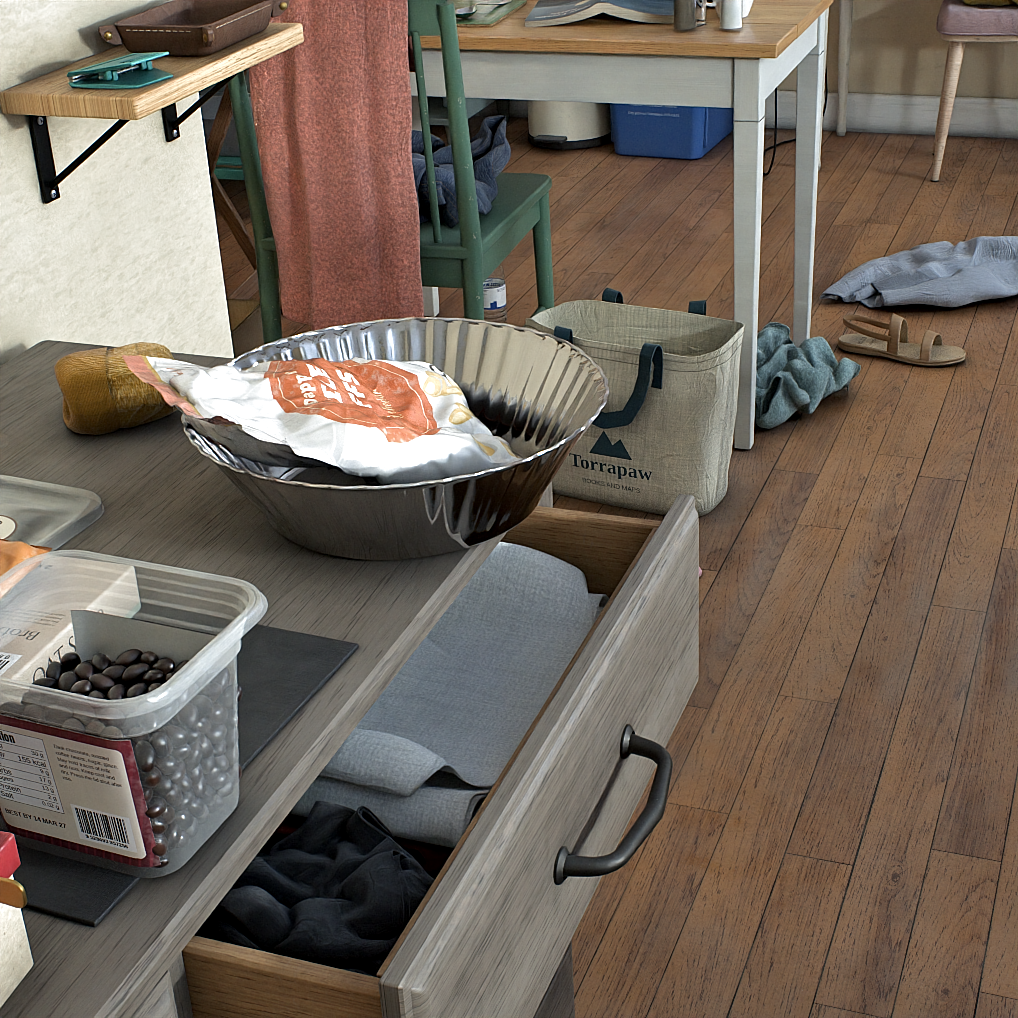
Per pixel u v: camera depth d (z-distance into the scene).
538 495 1.068
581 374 1.122
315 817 0.930
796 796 2.145
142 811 0.749
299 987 0.810
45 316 1.457
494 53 2.890
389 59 2.571
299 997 0.813
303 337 1.189
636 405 2.748
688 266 3.981
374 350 1.202
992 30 4.272
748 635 2.496
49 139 1.424
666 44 2.736
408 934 0.802
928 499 2.857
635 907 1.972
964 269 3.635
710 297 3.786
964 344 3.464
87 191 1.492
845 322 3.440
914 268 3.773
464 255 2.747
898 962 1.868
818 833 2.076
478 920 0.842
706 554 2.724
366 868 0.894
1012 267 3.741
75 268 1.489
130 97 1.318
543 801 0.922
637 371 2.749
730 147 4.893
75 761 0.745
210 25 1.421
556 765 0.938
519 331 1.181
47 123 1.427
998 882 1.979
